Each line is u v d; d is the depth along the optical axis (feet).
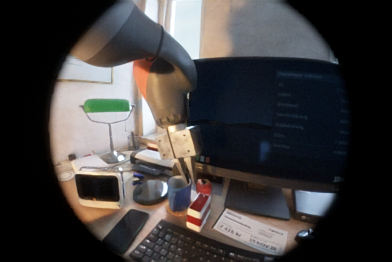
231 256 0.877
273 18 1.857
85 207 1.244
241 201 1.530
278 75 1.288
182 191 1.310
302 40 1.743
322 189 1.127
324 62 1.135
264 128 1.326
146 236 1.021
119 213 1.272
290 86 1.250
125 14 0.522
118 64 0.677
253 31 2.031
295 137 1.230
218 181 1.939
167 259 0.834
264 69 1.333
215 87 1.498
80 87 2.186
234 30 2.158
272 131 1.301
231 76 1.442
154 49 0.711
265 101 1.327
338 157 1.084
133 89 3.274
